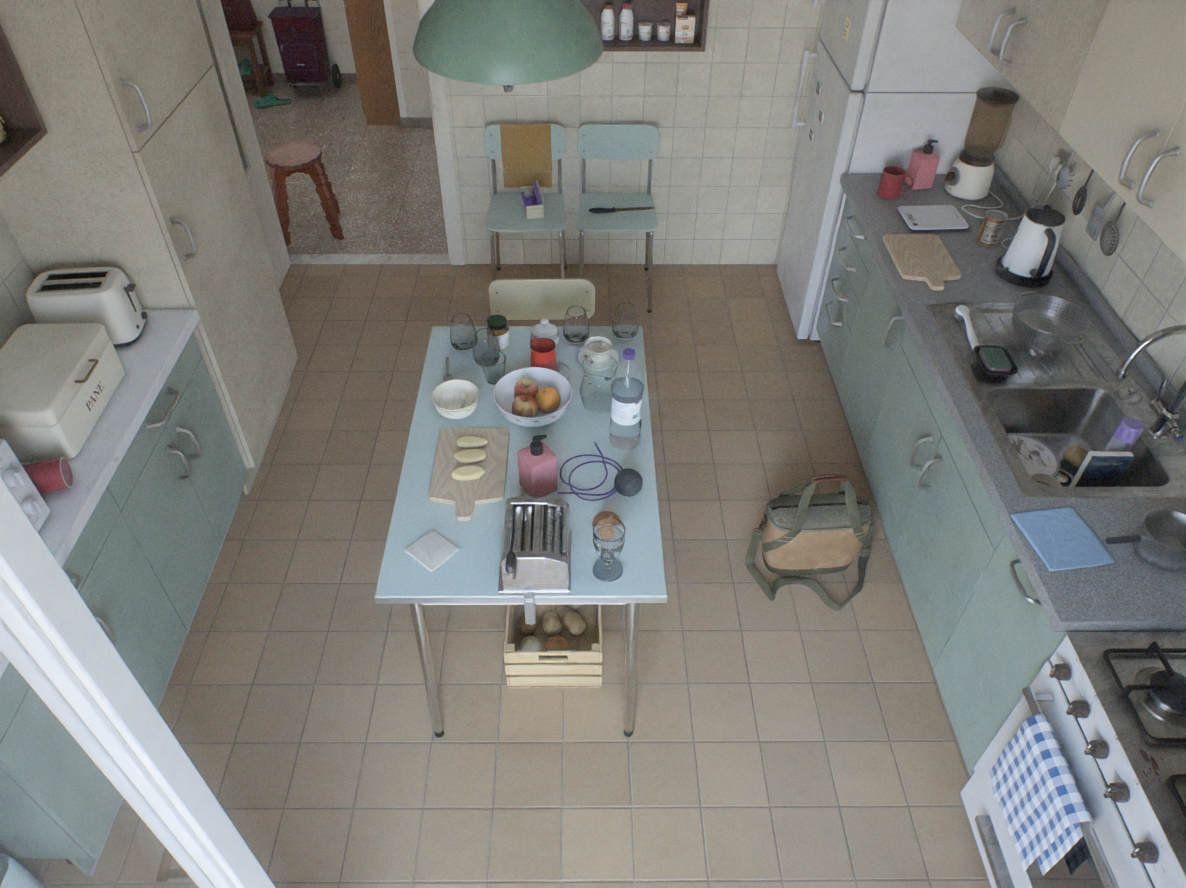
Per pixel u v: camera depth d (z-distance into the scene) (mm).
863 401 3294
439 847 2370
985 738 2306
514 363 2694
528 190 4020
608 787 2496
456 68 1572
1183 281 2382
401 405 3730
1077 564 1988
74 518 2081
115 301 2489
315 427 3624
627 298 4342
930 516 2666
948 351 2585
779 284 4443
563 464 2358
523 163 4085
